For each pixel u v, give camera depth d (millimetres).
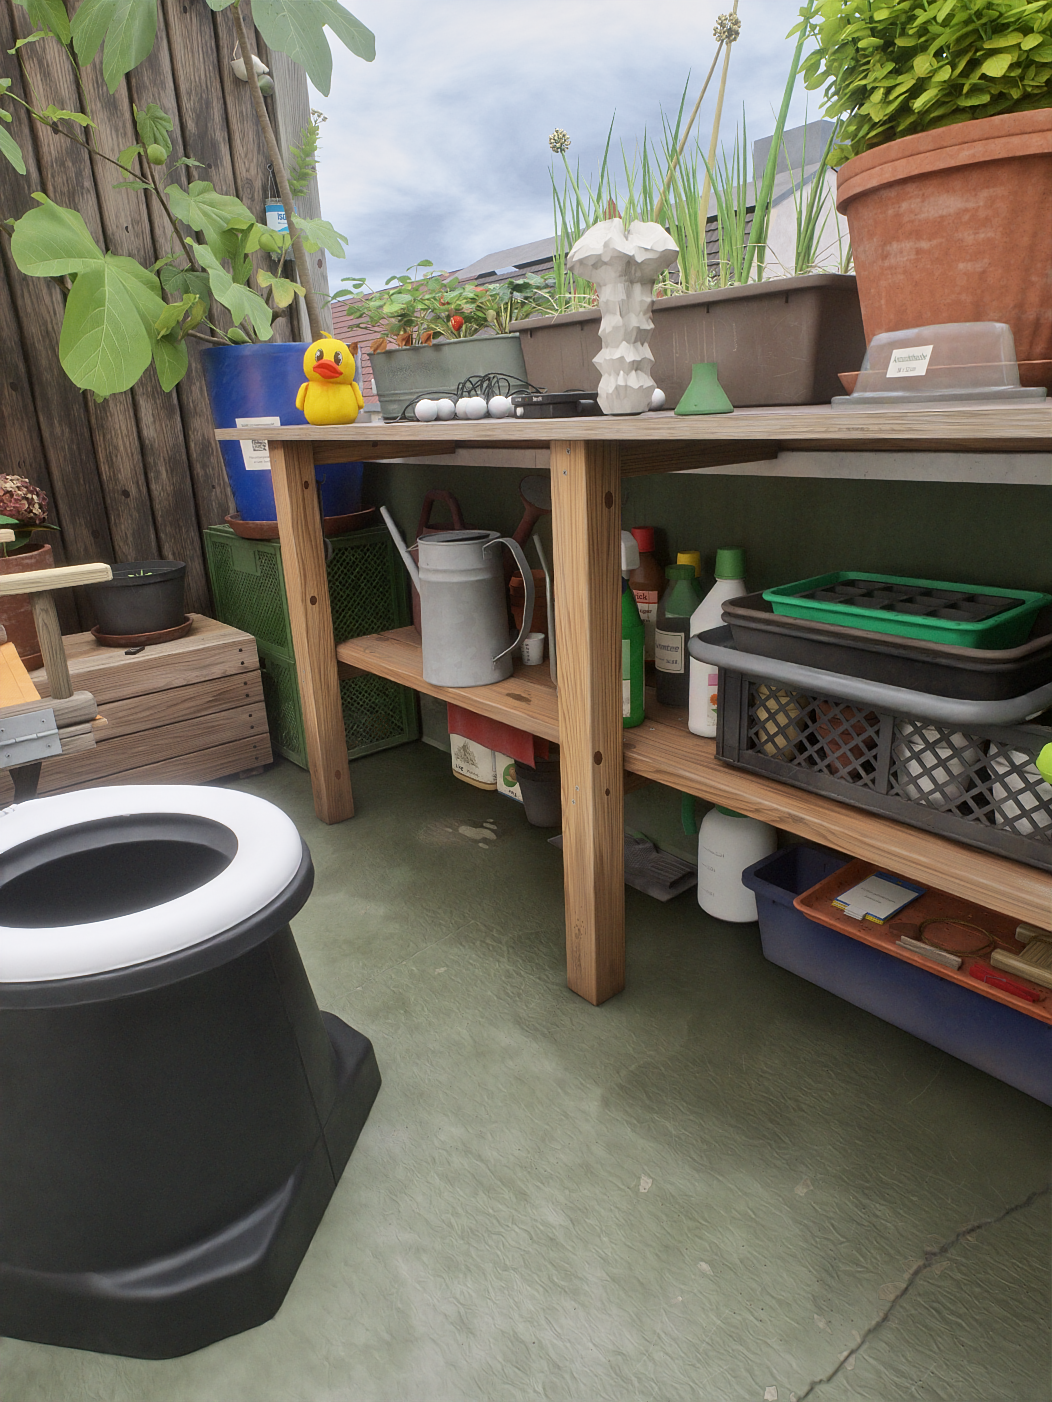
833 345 1169
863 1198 923
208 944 772
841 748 953
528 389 1647
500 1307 830
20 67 1863
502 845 1696
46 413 2012
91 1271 801
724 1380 760
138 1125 796
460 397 1316
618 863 1193
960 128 856
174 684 1907
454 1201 942
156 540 2239
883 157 919
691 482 1408
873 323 1032
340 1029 1110
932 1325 797
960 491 1092
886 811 924
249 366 1814
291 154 2204
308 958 1373
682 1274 852
